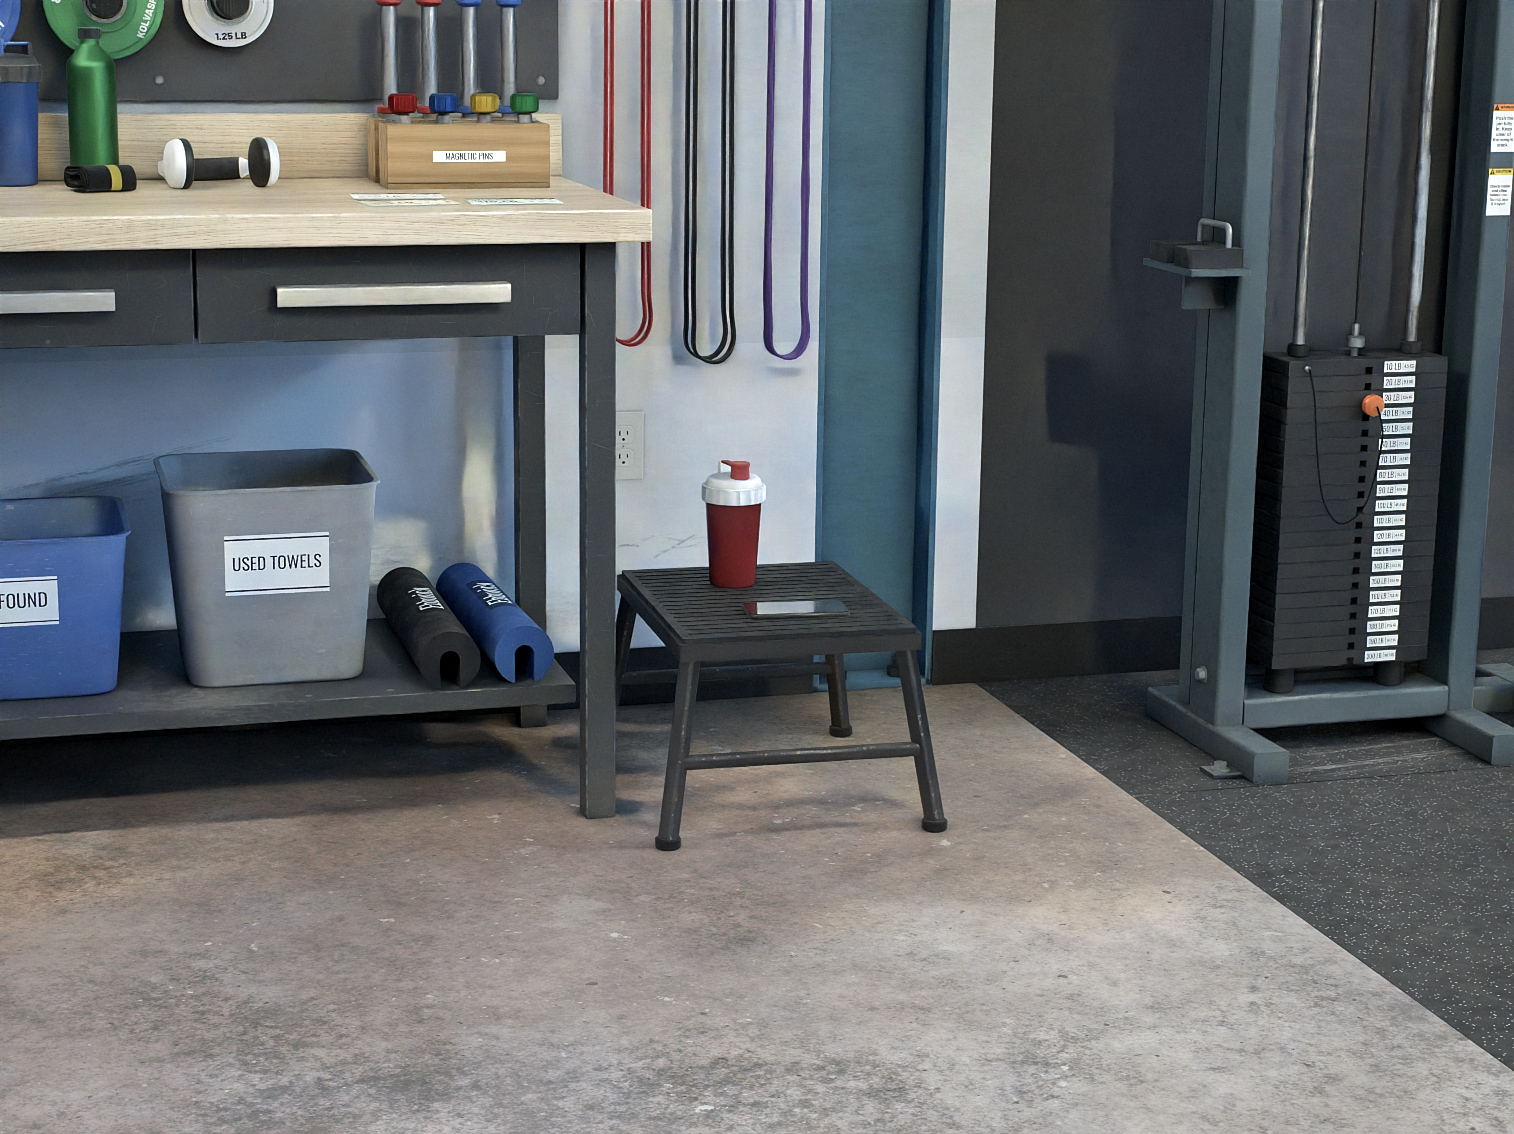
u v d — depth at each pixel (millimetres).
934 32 4443
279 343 4207
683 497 4453
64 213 3498
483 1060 3034
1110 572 4708
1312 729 4415
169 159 3869
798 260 4419
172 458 4043
